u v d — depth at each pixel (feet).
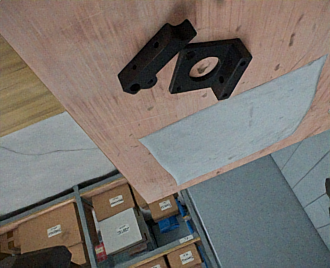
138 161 0.944
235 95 0.806
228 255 5.551
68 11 0.414
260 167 6.243
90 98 0.592
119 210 7.056
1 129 1.362
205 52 0.578
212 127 0.929
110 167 7.019
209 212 5.955
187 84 0.649
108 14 0.442
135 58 0.533
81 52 0.484
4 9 0.379
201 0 0.484
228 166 1.373
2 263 0.215
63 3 0.401
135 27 0.482
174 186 1.326
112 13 0.443
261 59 0.702
